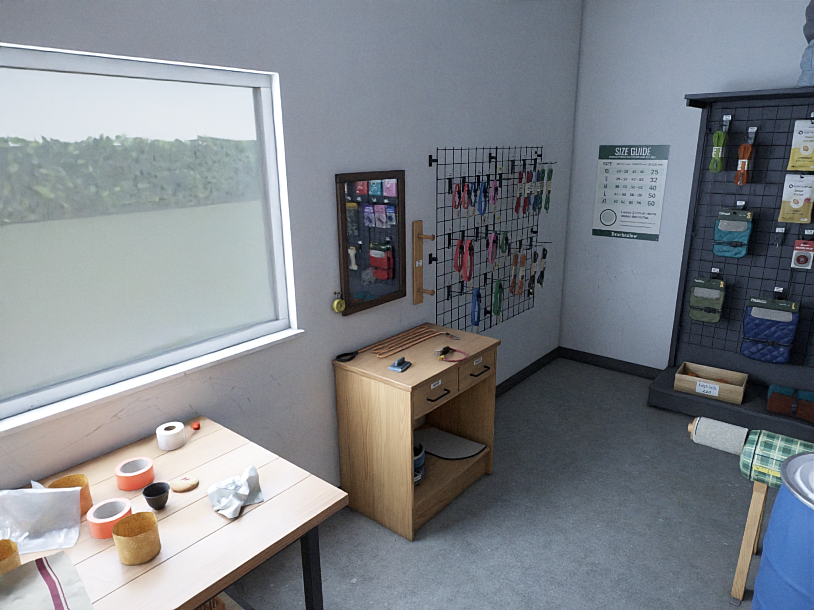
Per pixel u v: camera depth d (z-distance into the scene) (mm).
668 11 3672
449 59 2923
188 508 1559
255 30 2023
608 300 4385
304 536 1600
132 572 1327
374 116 2569
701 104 3521
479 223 3329
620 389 4138
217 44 1921
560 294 4593
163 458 1811
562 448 3348
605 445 3376
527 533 2623
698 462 3188
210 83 1990
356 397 2587
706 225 3792
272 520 1506
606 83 4023
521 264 3613
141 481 1650
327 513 1562
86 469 1753
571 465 3171
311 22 2207
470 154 3227
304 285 2419
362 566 2428
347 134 2459
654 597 2247
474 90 3146
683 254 3888
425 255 3060
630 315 4301
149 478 1672
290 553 2510
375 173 2606
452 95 2997
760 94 3044
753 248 3646
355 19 2379
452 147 3079
